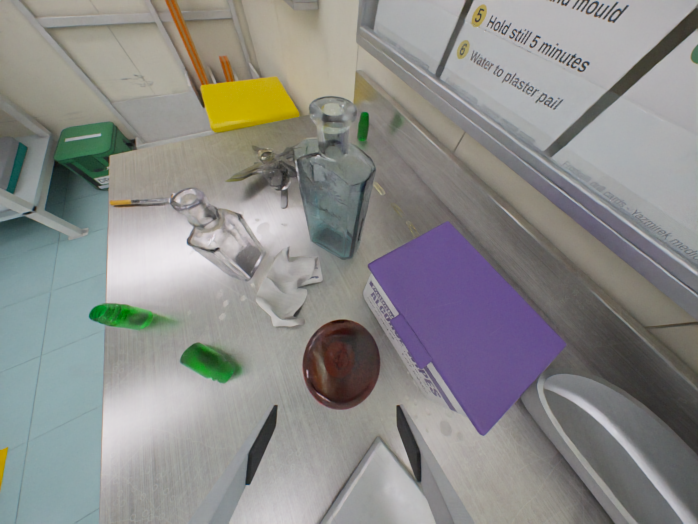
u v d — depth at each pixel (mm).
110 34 1025
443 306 174
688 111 124
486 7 189
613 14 135
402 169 393
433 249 201
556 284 245
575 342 251
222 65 1189
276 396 208
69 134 1131
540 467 196
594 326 227
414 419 207
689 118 124
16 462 681
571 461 185
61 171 1296
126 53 1095
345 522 159
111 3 961
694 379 181
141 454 180
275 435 193
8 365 803
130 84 1186
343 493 171
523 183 252
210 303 247
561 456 201
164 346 221
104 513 163
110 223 289
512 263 285
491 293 183
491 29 191
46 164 1057
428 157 346
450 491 68
